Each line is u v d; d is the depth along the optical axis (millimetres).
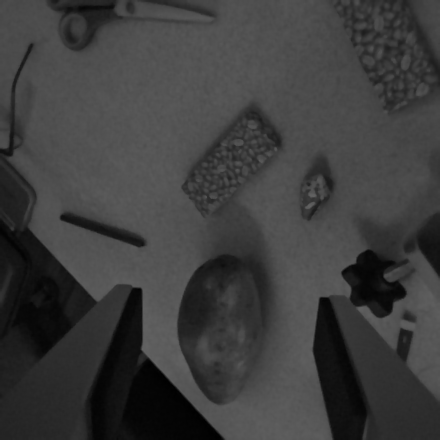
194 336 477
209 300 467
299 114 439
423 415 69
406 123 393
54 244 710
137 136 553
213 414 645
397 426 67
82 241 672
